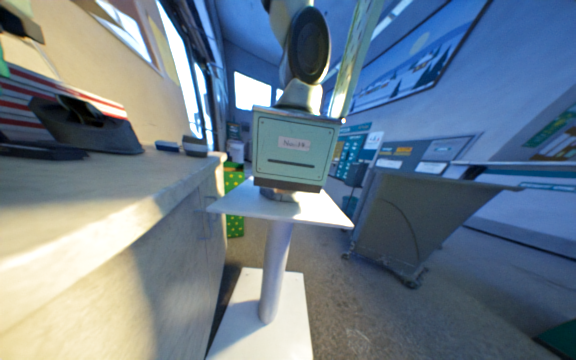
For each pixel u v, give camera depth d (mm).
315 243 1336
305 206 371
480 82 2558
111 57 719
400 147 3366
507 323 1000
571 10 2220
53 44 556
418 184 815
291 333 669
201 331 447
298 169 307
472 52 2683
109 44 726
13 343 102
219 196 658
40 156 196
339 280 982
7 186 130
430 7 3264
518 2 2486
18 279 76
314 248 1263
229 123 4569
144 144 515
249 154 6542
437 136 2850
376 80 4038
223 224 804
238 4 4094
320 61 319
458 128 2654
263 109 260
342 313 793
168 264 221
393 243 982
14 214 101
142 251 168
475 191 754
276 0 289
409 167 3192
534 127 2331
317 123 272
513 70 2376
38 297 81
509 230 2087
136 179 177
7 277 73
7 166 166
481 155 2453
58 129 260
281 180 325
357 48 239
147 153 357
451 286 1150
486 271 1418
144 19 976
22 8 201
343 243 1405
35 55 498
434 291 1068
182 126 1278
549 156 2868
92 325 133
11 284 74
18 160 185
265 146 287
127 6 887
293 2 287
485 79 2528
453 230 838
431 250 909
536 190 1974
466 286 1188
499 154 2427
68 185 142
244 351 605
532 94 2249
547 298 1284
